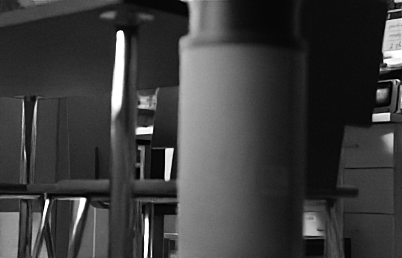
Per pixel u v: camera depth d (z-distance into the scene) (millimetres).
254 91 977
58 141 5586
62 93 2453
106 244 6321
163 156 4384
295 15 1031
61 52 1764
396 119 3110
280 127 985
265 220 969
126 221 1353
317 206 3312
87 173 3529
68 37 1598
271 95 982
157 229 4333
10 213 5242
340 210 1780
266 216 969
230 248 963
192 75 1008
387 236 3099
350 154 3229
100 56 1803
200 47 1001
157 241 4330
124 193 1355
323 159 1552
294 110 1001
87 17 1418
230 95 978
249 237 963
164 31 1522
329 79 1535
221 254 965
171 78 2106
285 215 982
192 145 999
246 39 979
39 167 5413
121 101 1366
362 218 3174
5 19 1501
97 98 3495
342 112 1577
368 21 1606
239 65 979
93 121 3522
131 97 1370
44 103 5460
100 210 6290
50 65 1940
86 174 3535
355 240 3187
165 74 2041
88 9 1353
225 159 973
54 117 5513
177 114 2417
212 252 969
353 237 3194
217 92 983
